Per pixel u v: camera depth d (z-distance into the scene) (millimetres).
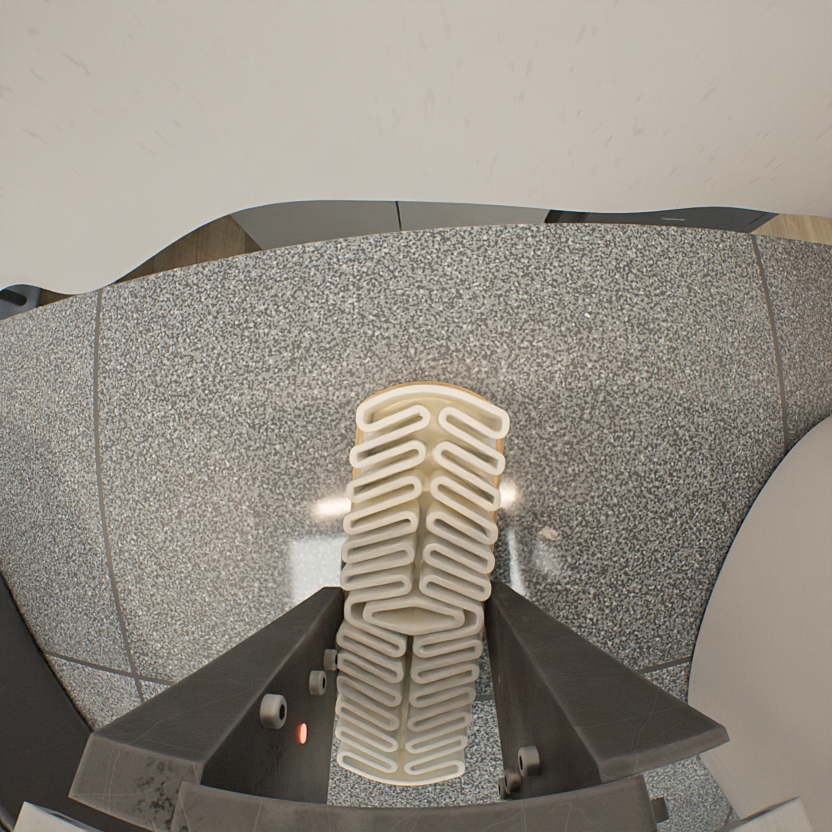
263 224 686
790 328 136
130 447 147
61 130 75
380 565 107
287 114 97
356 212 690
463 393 109
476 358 142
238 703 51
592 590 136
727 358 137
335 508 142
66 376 151
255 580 142
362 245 146
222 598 142
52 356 152
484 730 134
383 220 729
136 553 145
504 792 71
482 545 111
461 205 692
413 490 109
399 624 108
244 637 141
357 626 107
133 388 148
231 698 52
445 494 110
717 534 134
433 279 144
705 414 136
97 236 121
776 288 137
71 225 108
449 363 142
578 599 136
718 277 139
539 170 119
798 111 73
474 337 142
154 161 105
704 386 137
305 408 144
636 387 138
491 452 107
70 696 144
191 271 149
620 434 138
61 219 103
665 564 134
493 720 134
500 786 73
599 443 138
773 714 76
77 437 149
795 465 121
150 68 70
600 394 139
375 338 144
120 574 145
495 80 82
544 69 76
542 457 139
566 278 142
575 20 60
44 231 103
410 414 109
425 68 80
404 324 144
